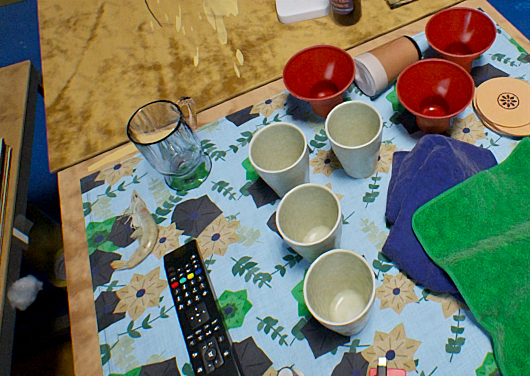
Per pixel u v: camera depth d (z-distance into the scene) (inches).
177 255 26.32
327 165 29.92
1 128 33.99
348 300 24.38
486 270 23.24
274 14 39.61
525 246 23.95
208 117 33.19
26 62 38.18
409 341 23.26
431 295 24.54
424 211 25.35
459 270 23.07
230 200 28.88
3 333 25.61
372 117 27.81
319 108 31.52
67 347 48.06
